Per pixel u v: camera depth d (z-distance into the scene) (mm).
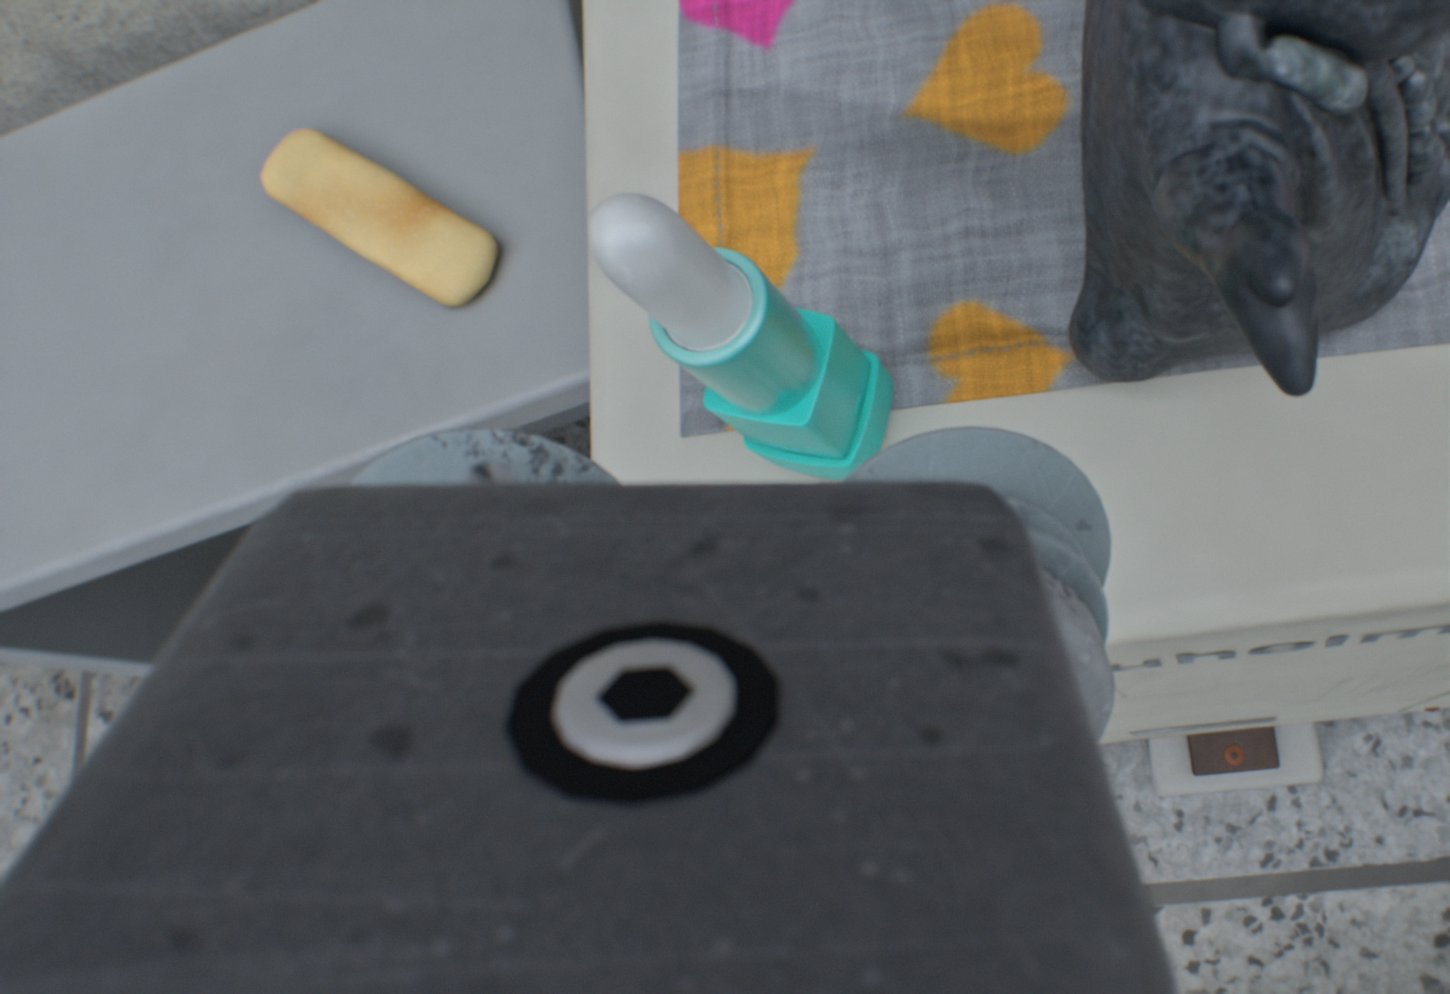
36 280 457
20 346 451
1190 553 198
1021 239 216
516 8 437
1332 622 200
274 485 411
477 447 115
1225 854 781
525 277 408
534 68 429
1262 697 422
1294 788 781
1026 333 212
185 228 447
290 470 410
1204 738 706
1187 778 714
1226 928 772
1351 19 128
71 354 444
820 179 228
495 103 429
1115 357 190
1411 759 770
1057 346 210
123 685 999
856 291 221
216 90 460
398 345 413
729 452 221
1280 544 195
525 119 424
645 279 141
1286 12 128
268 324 427
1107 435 206
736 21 242
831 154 229
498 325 406
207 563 668
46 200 466
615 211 137
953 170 223
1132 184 154
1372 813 768
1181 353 189
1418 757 770
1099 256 186
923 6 233
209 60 464
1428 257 199
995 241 217
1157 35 139
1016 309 213
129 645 601
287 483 410
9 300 457
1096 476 204
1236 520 197
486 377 402
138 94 468
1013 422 210
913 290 219
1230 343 185
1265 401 201
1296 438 198
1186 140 136
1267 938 765
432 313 413
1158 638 201
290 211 437
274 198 426
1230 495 199
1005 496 122
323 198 416
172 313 438
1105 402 207
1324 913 761
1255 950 765
